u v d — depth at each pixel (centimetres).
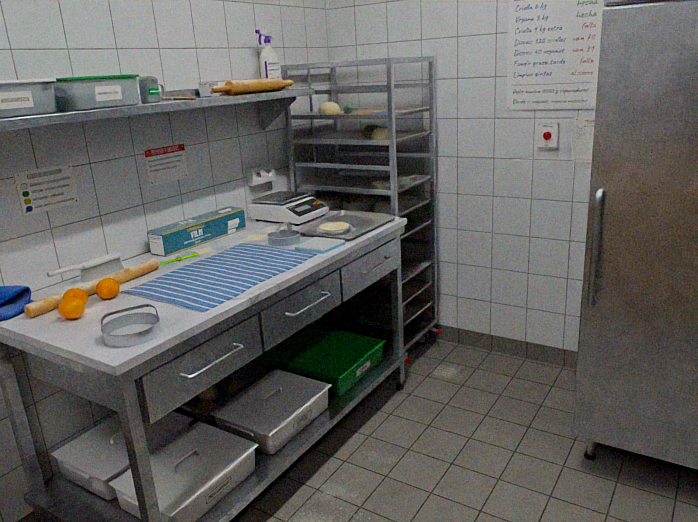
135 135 231.5
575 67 266.3
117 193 227.9
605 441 221.6
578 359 217.9
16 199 195.8
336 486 232.8
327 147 342.1
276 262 219.2
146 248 242.7
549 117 279.5
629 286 200.2
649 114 181.9
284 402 237.6
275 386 250.1
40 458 214.6
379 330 368.2
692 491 219.1
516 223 303.8
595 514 210.9
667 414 206.0
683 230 186.2
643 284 197.6
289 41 302.1
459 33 291.0
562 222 290.8
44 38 196.9
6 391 194.4
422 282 333.4
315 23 318.3
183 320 172.7
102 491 202.3
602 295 206.1
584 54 262.7
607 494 220.1
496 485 228.2
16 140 193.4
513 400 284.2
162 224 248.1
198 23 251.0
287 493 230.6
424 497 224.1
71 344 161.2
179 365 167.3
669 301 194.7
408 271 317.8
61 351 160.3
